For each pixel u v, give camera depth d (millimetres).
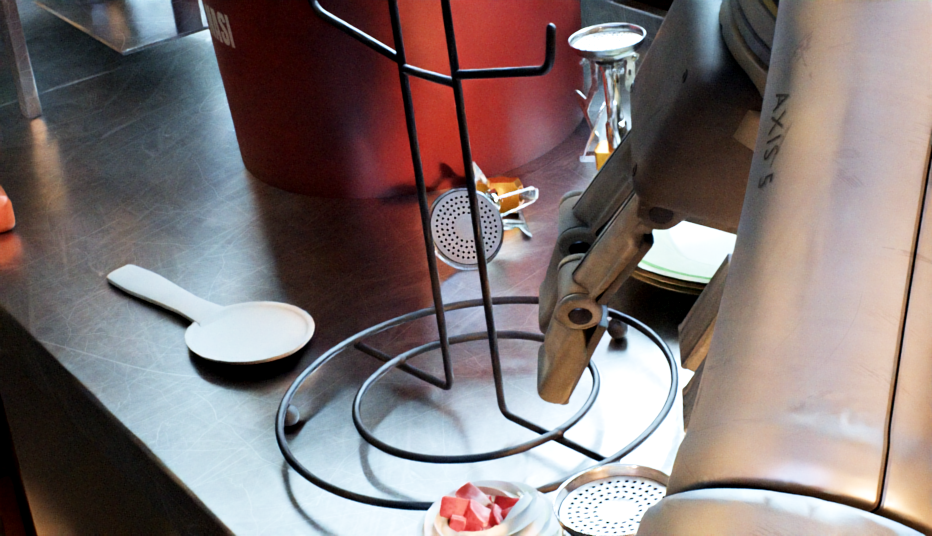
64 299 1183
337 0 1198
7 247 1271
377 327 1054
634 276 1060
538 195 1229
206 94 1501
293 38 1222
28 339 1143
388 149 1244
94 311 1160
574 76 1313
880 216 437
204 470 968
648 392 979
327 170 1262
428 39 1212
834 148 449
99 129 1460
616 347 1027
